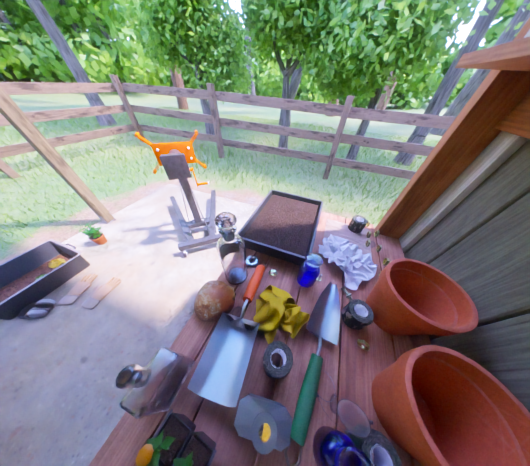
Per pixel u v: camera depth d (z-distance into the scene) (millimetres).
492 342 290
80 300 1237
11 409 834
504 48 227
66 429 797
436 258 471
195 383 274
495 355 281
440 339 382
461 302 317
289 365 293
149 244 1670
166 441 206
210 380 289
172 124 5345
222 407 286
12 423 802
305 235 553
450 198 452
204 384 282
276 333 373
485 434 226
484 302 320
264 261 518
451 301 335
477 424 235
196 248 1665
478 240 365
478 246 362
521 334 259
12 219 1822
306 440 264
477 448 226
